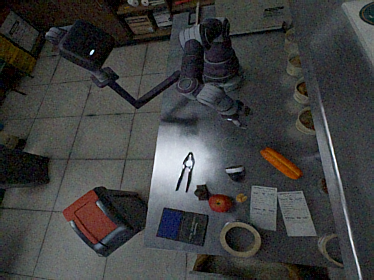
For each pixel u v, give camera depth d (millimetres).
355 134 144
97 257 1394
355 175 134
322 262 476
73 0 1673
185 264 1265
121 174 1611
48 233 1540
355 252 118
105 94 2004
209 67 617
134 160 1637
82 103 2020
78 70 2239
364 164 135
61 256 1449
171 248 556
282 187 559
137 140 1708
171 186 626
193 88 326
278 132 624
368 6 181
